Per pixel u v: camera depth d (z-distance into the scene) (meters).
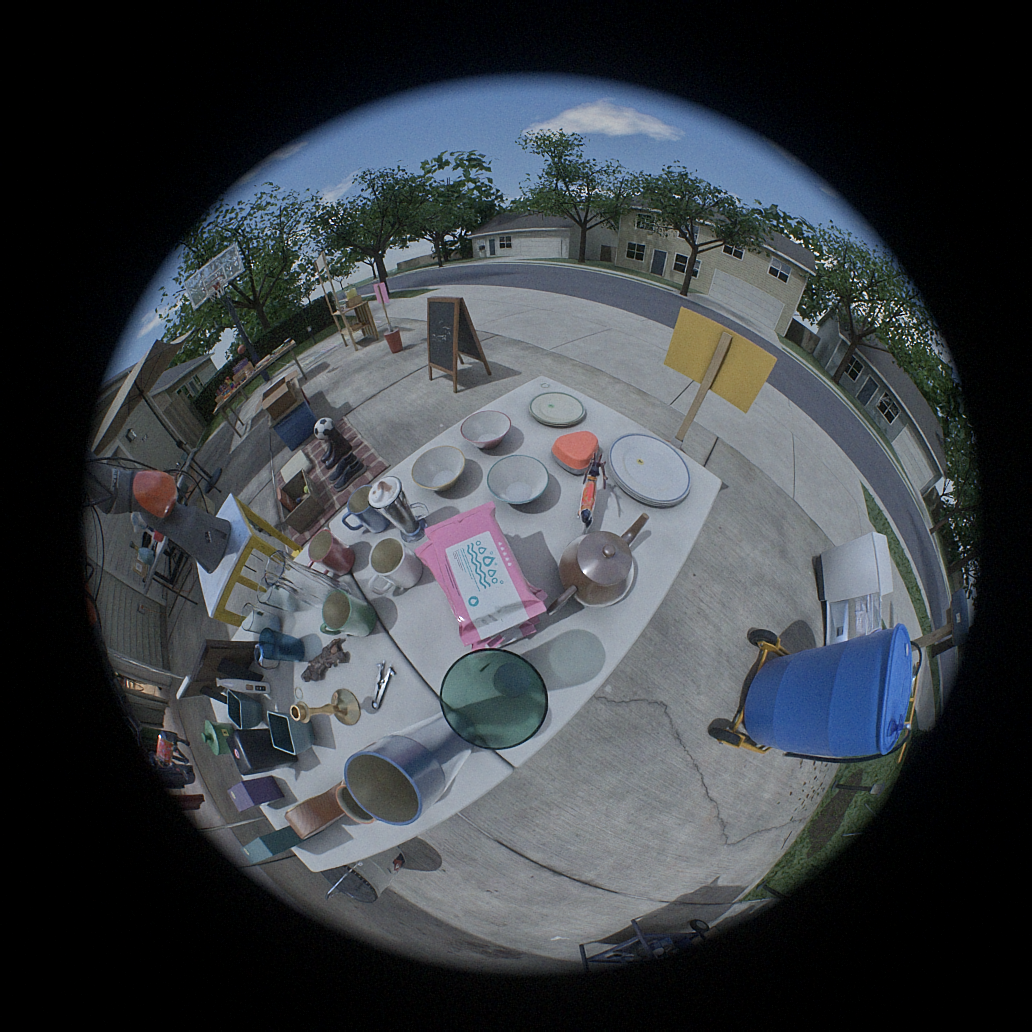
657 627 1.121
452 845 0.530
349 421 1.980
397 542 0.461
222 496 1.638
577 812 0.668
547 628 0.457
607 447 0.683
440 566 0.341
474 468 0.646
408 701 0.379
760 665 0.893
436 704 0.382
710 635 1.075
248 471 1.791
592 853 0.507
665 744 0.820
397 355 2.687
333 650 0.401
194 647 0.752
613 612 0.469
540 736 0.356
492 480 0.562
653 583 0.494
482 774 0.314
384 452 1.724
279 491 1.282
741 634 1.054
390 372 2.424
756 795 0.497
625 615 0.465
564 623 0.461
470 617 0.306
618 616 0.464
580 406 0.749
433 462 0.616
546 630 0.455
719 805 0.544
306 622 0.437
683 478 0.600
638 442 0.660
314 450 1.806
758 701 0.700
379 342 3.124
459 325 1.762
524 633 0.422
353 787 0.125
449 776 0.194
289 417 1.623
